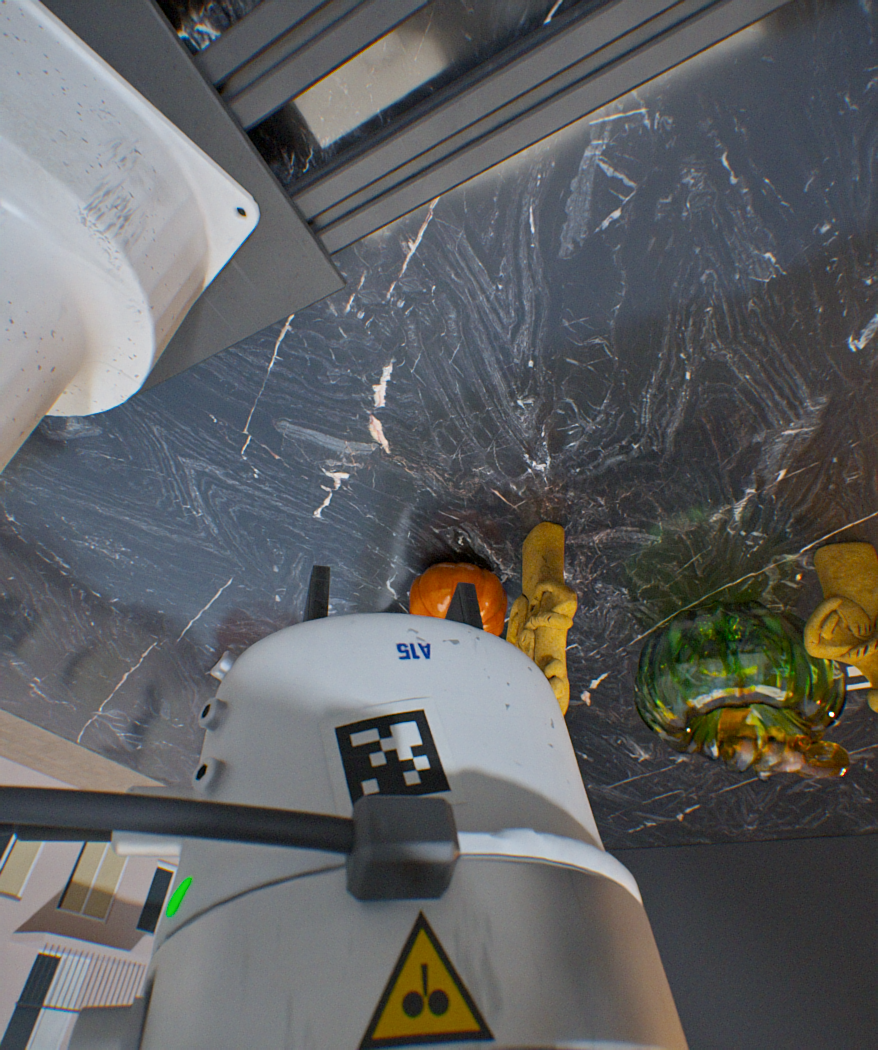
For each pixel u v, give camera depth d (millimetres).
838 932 898
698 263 328
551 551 468
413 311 361
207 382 410
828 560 472
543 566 457
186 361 355
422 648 120
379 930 72
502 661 127
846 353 360
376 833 71
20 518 533
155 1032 76
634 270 334
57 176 213
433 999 67
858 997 849
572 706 712
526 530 495
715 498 453
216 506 502
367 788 97
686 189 302
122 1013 86
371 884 71
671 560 508
